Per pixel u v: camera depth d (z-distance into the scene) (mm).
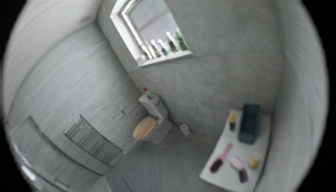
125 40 1131
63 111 1020
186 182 956
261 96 500
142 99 1605
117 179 1299
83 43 1149
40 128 664
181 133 1679
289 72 200
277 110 356
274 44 270
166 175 1148
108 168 1497
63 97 1022
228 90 687
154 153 1564
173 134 1740
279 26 187
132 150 1808
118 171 1457
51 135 816
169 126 1792
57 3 265
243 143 468
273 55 306
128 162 1582
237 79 578
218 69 638
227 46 494
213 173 428
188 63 781
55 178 333
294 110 145
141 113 2001
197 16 479
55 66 881
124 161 1632
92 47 1267
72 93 1128
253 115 553
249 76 499
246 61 460
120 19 1029
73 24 803
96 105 1406
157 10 769
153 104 1419
